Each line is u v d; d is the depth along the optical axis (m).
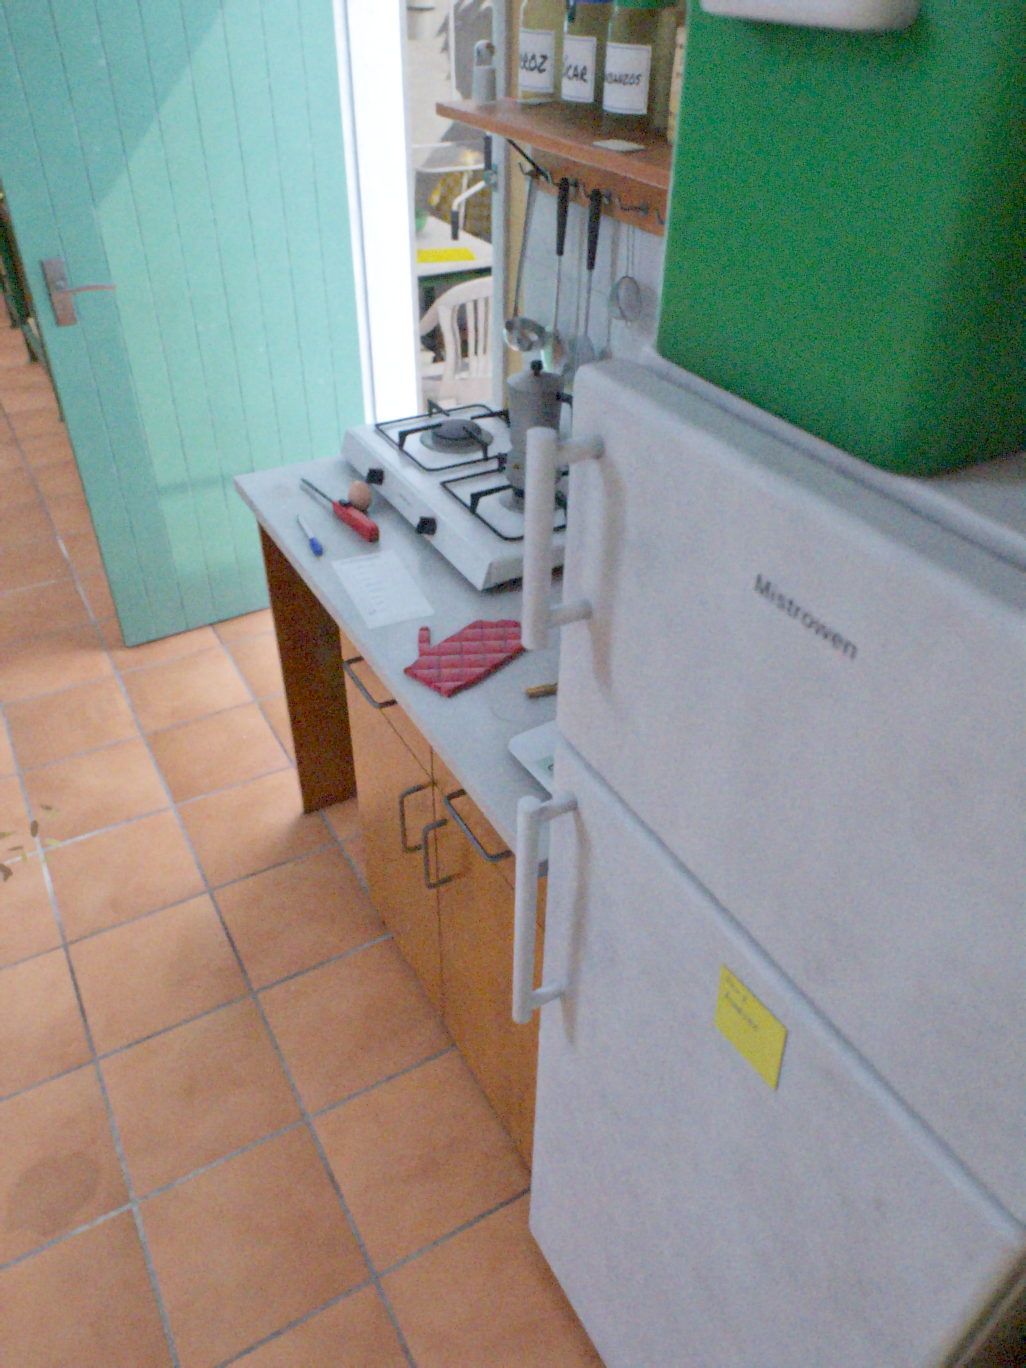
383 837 1.834
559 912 1.095
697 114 0.640
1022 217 0.509
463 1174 1.718
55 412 4.317
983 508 0.565
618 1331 1.350
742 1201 0.914
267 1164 1.726
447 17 4.437
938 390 0.559
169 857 2.286
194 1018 1.955
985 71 0.472
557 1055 1.238
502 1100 1.655
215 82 2.284
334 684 2.230
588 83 1.449
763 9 0.524
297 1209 1.667
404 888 1.809
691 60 0.631
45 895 2.191
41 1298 1.553
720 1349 1.060
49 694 2.756
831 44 0.539
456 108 1.616
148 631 2.932
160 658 2.898
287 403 2.787
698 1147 0.961
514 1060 1.530
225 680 2.820
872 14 0.482
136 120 2.242
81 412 2.509
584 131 1.452
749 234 0.631
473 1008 1.645
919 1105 0.651
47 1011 1.960
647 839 0.876
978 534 0.559
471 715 1.315
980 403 0.575
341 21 2.394
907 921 0.609
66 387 2.459
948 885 0.570
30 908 2.162
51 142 2.179
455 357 3.307
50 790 2.454
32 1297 1.554
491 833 1.322
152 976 2.029
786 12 0.512
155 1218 1.652
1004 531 0.546
